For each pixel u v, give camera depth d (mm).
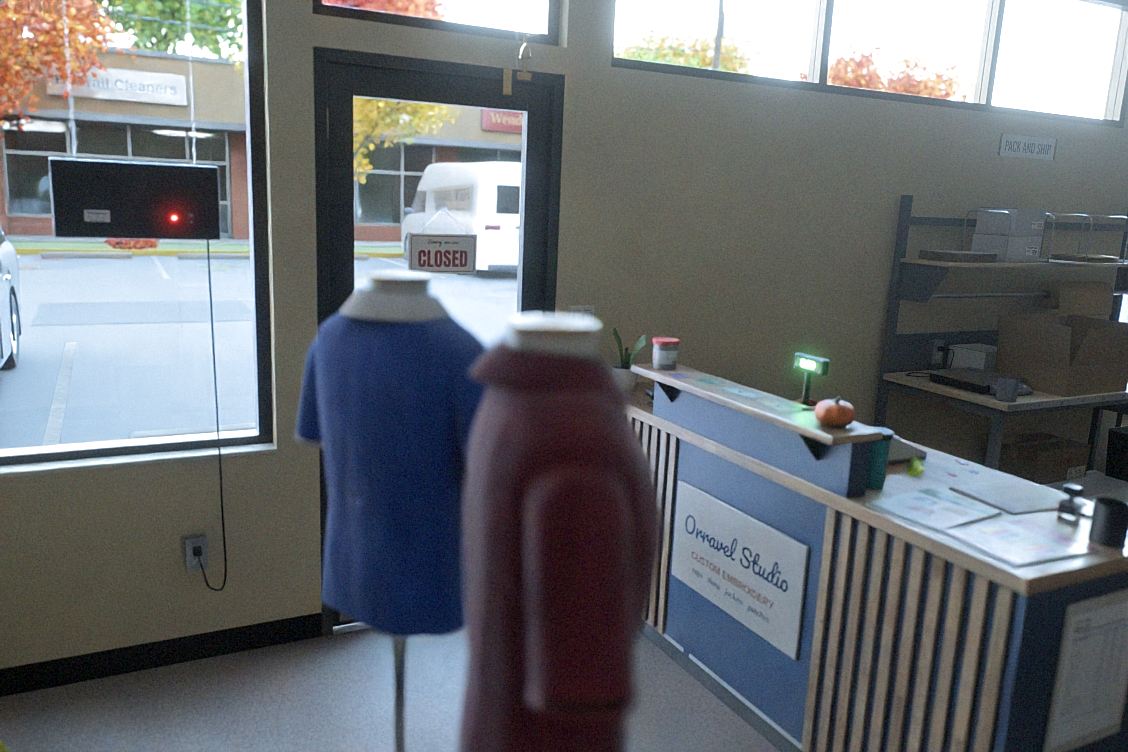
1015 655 1987
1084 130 4811
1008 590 1981
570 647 872
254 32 2906
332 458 1643
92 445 2966
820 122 3971
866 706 2391
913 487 2514
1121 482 4609
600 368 1051
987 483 2566
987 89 4509
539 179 3432
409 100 3142
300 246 3042
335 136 3050
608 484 917
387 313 1518
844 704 2458
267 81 2889
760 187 3890
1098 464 5513
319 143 3002
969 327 4707
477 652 1081
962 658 2114
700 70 3711
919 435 4699
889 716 2328
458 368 1489
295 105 2943
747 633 2845
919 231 4393
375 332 1542
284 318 3066
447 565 1591
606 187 3540
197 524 3071
